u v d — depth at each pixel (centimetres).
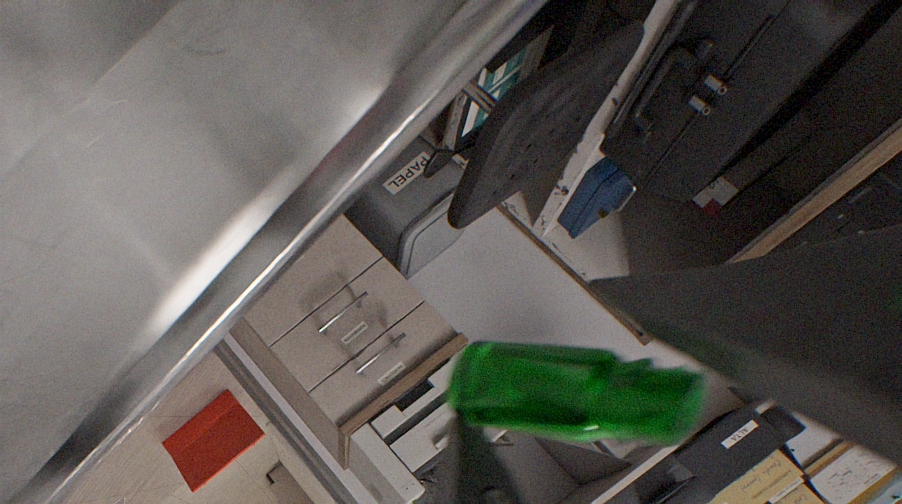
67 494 32.1
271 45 17.8
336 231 135.0
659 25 100.4
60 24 13.6
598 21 160.8
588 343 157.5
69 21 13.6
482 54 22.7
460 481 11.5
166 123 17.7
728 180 132.8
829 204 95.6
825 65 96.7
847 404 5.7
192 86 17.2
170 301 25.7
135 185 19.0
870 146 87.3
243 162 21.3
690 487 117.8
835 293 5.6
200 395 235.1
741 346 6.4
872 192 105.4
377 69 21.8
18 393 24.1
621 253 156.0
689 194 119.4
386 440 124.6
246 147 20.8
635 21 94.8
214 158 20.2
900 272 5.1
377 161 24.3
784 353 5.8
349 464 153.9
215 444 237.4
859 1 82.3
